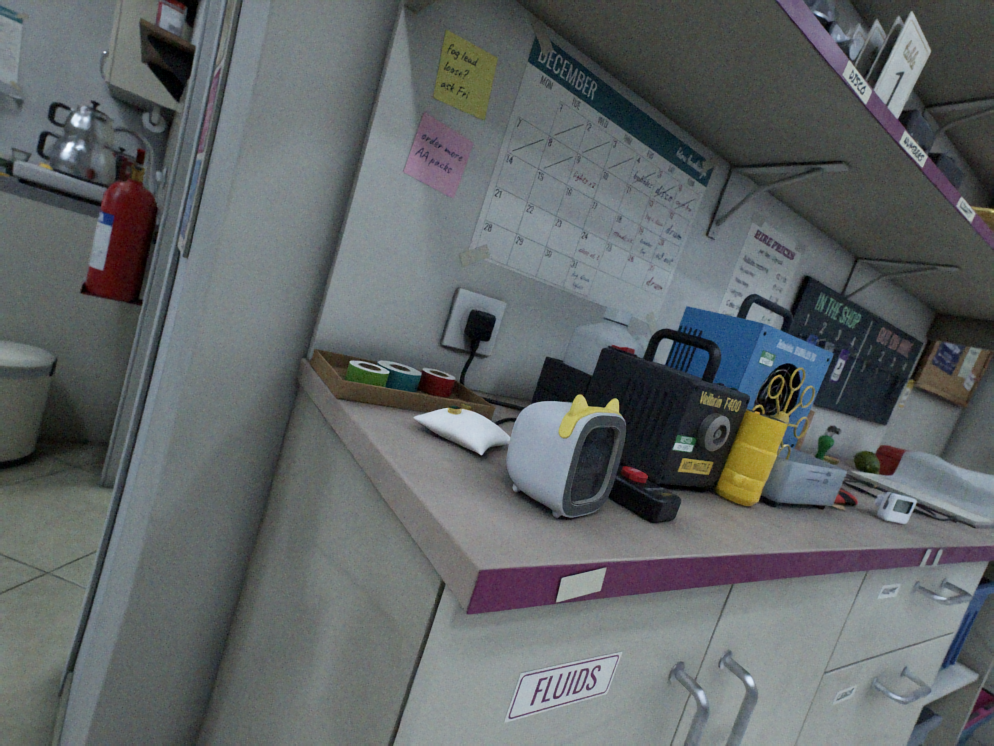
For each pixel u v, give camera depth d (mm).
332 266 640
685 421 559
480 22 646
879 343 1465
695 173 916
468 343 756
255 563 674
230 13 829
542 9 660
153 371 1021
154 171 3415
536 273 796
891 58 746
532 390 859
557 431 393
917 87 1186
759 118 758
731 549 465
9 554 1442
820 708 757
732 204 992
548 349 852
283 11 561
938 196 839
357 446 468
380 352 697
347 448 486
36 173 1860
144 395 1032
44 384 1826
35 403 1814
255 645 612
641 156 840
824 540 596
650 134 837
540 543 353
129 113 3280
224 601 709
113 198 1784
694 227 955
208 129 839
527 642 370
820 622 668
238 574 709
